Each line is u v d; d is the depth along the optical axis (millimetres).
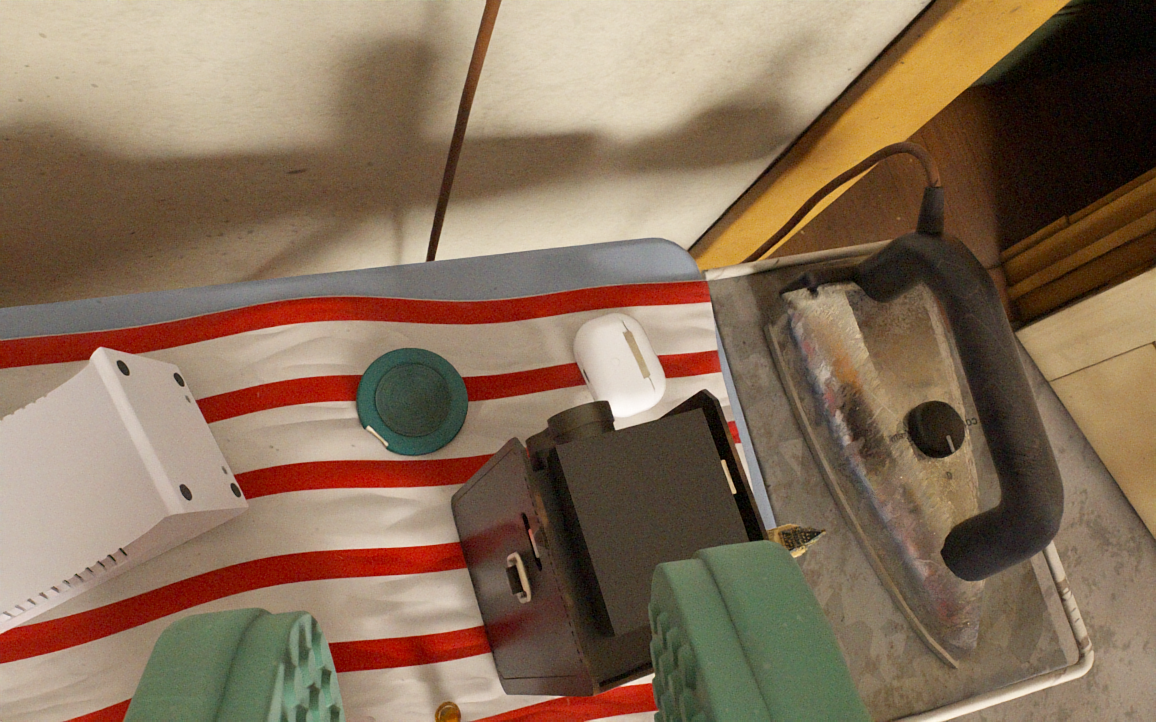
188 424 444
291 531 473
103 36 443
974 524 517
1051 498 478
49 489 406
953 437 546
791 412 596
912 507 544
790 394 593
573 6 509
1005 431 487
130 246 648
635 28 543
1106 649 1623
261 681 64
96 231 617
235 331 496
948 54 628
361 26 482
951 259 510
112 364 403
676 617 70
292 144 574
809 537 456
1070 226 1676
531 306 551
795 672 61
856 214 1769
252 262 720
